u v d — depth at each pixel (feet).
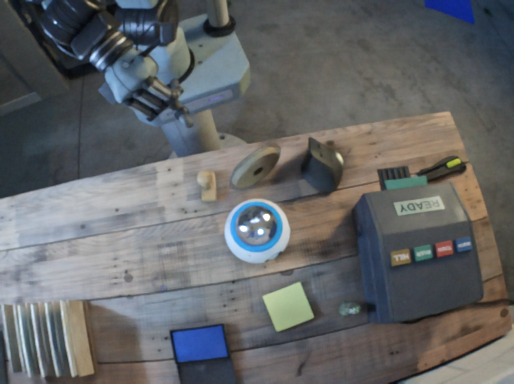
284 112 6.074
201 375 2.085
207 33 2.974
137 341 2.179
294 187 2.500
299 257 2.337
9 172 5.967
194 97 2.792
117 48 1.370
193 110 2.951
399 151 2.560
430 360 2.036
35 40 5.105
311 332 2.167
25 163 6.009
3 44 4.739
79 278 2.334
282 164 2.561
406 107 6.038
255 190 2.505
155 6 2.169
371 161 2.541
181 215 2.466
